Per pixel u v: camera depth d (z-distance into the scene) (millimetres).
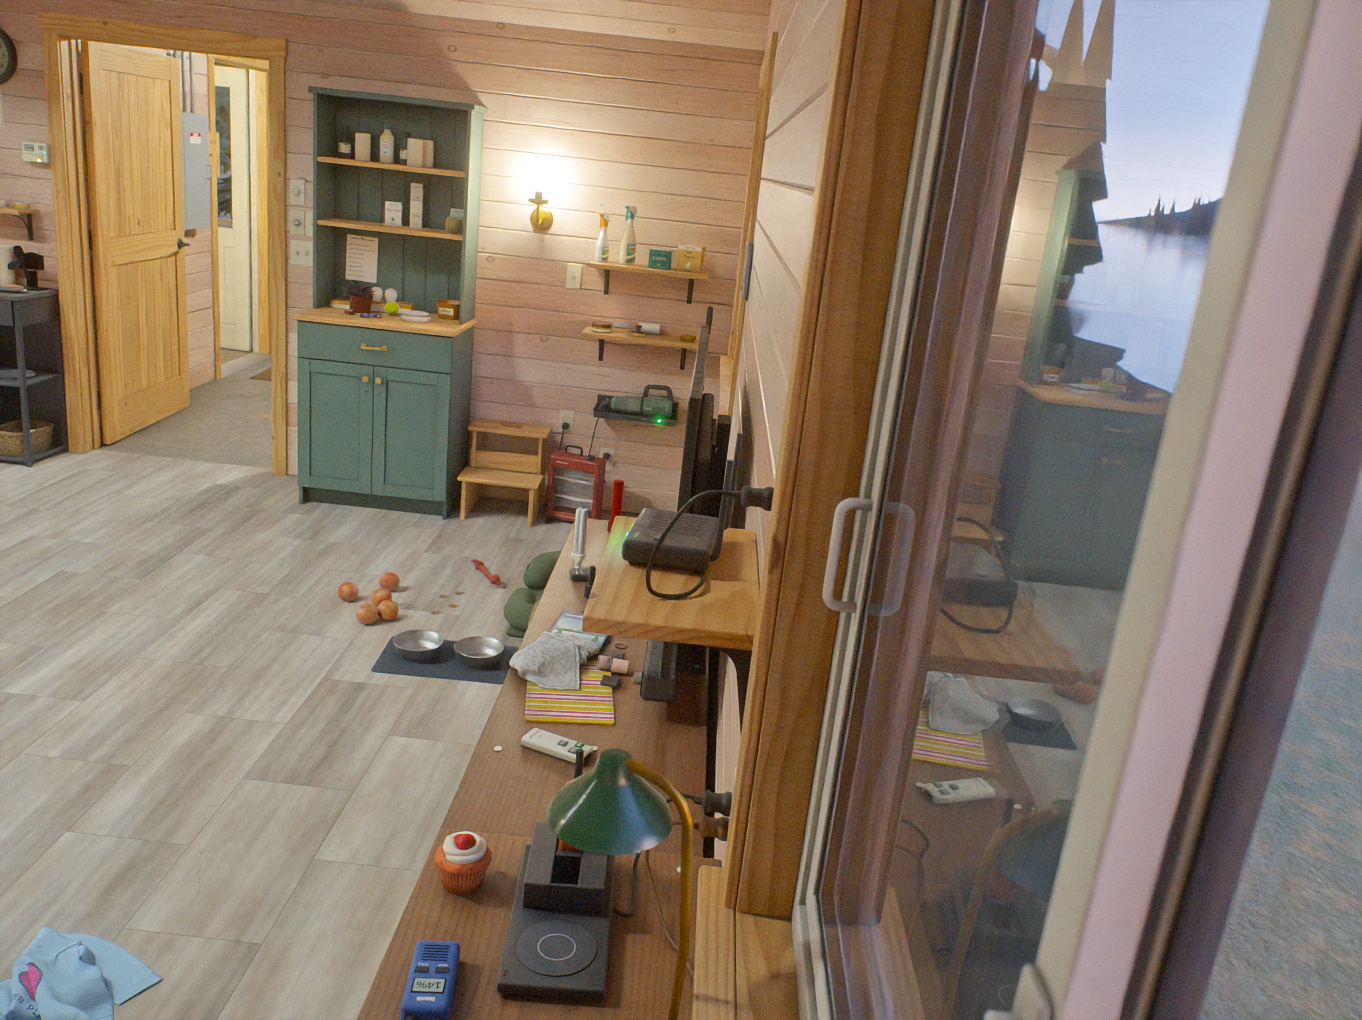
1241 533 395
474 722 3363
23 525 4514
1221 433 385
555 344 5282
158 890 2492
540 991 1293
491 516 5244
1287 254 366
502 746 2085
